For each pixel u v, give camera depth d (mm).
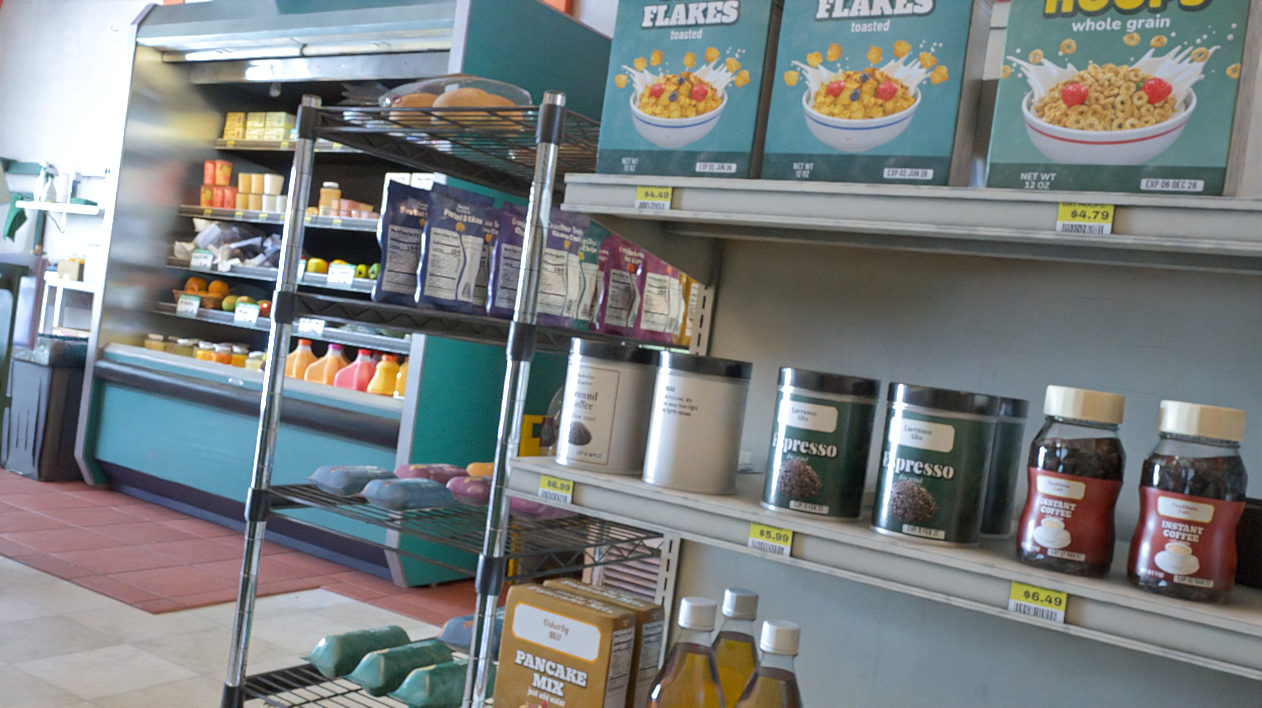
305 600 3510
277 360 1522
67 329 5990
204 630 3066
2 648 2709
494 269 1686
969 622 1271
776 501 1039
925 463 961
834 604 1362
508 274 1696
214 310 4749
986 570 898
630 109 1188
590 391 1160
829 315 1389
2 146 7373
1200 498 843
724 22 1130
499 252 1684
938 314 1313
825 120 1065
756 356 1441
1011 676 1242
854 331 1369
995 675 1252
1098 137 928
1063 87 947
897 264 1344
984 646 1260
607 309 1936
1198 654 816
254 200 4688
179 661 2788
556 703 1132
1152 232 879
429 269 1561
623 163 1189
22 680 2520
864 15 1049
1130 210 889
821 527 979
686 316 2025
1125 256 1071
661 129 1164
